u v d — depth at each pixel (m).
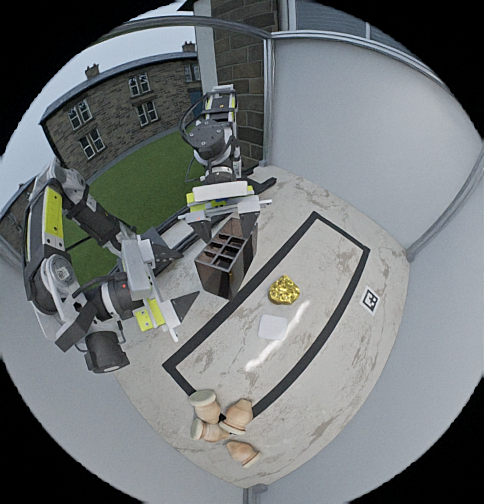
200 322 0.410
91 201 0.204
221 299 0.445
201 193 0.223
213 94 0.258
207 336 0.389
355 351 0.332
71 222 2.103
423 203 0.309
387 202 0.475
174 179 2.179
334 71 0.194
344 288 0.441
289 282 0.448
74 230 1.885
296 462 0.137
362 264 0.481
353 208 0.641
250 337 0.387
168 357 0.352
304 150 0.630
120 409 0.182
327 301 0.425
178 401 0.279
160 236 0.535
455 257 0.151
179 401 0.280
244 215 0.284
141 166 2.835
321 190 0.709
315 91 0.332
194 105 0.257
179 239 0.567
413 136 0.179
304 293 0.443
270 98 0.461
